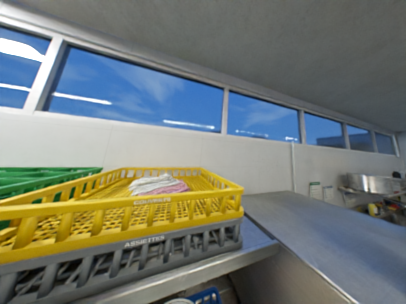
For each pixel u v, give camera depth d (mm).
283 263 365
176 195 233
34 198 211
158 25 641
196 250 240
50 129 545
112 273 182
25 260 152
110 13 595
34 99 553
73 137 571
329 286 262
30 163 506
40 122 536
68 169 507
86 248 175
